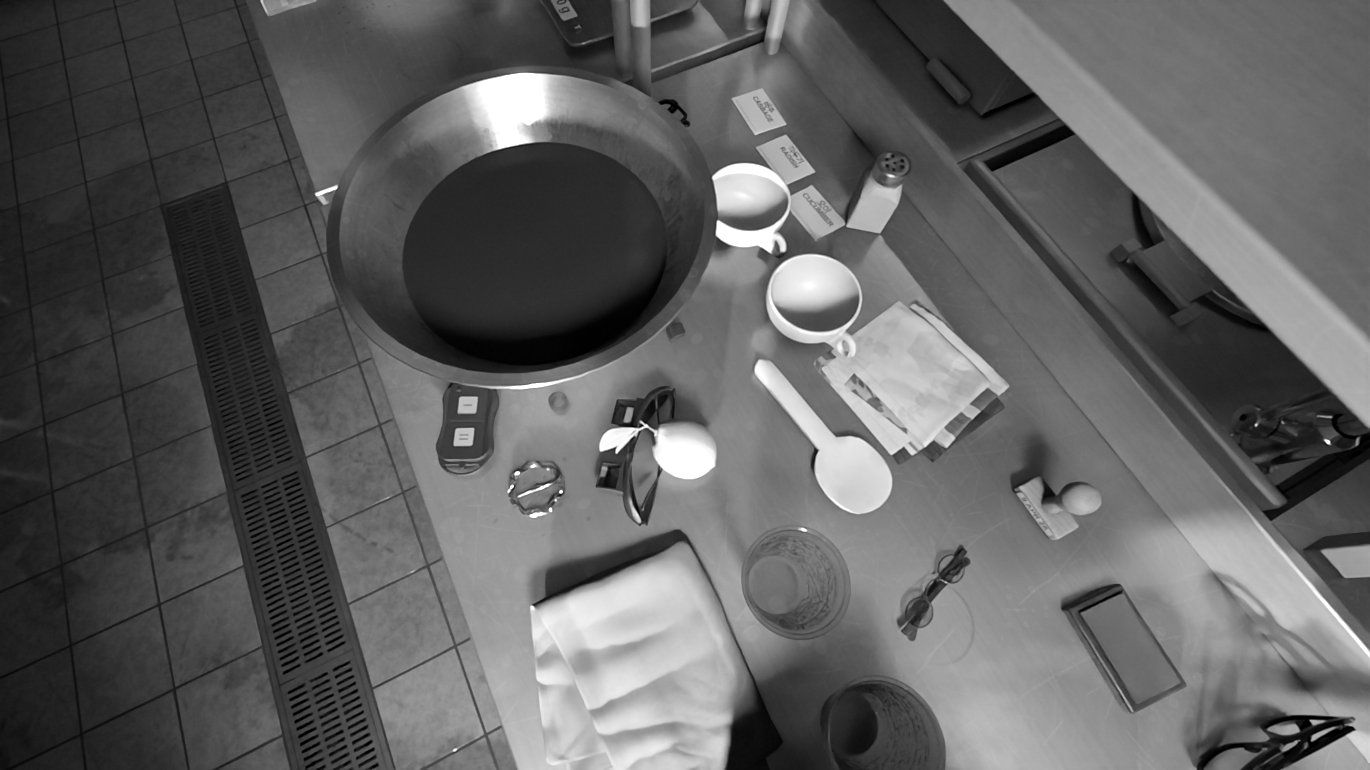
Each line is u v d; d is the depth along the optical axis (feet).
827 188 2.465
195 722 4.189
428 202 2.213
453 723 4.183
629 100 2.129
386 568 4.576
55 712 4.214
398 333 1.823
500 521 1.957
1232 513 1.746
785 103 2.641
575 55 2.754
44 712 4.214
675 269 1.997
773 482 2.004
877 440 2.058
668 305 1.800
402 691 4.259
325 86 2.684
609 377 2.149
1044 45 0.861
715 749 1.669
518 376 1.714
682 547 1.863
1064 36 0.855
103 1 6.968
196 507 4.755
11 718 4.200
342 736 4.157
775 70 2.716
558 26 2.743
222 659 4.341
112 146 6.149
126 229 5.760
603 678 1.741
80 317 5.399
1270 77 0.824
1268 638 1.811
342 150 2.545
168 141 6.172
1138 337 1.986
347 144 2.558
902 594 1.870
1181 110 0.802
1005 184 2.471
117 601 4.491
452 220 2.182
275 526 4.909
